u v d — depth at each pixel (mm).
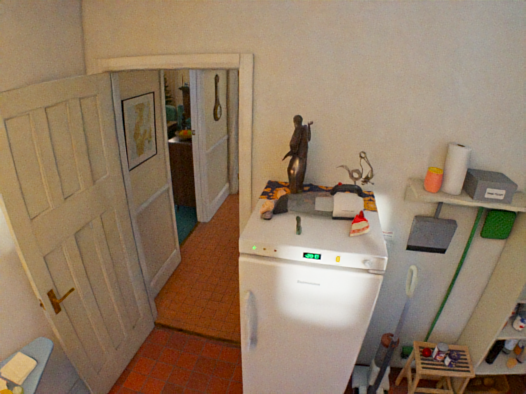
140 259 2256
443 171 1338
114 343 1955
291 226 1244
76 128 1450
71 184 1487
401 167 1529
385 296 1885
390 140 1485
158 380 2019
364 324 1199
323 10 1295
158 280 2854
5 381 1012
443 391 1679
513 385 1788
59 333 1437
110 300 1898
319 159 1604
